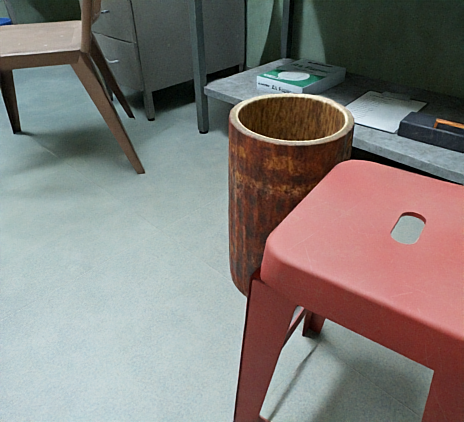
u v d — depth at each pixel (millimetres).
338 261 395
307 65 1588
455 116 1283
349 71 1718
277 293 423
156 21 1603
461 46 1379
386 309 351
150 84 1706
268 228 783
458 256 397
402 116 1281
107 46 1726
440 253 401
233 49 1965
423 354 349
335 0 1624
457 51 1394
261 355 496
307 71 1526
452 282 369
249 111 830
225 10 1830
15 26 1453
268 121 876
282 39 1821
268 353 486
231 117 755
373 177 522
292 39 1850
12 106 1653
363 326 374
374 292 359
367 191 495
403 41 1507
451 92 1466
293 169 698
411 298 354
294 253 404
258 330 475
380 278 375
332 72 1510
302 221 447
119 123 1316
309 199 481
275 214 759
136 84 1694
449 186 498
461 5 1327
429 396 368
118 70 1749
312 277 384
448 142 1090
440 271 381
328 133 842
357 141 1174
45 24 1474
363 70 1670
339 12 1634
